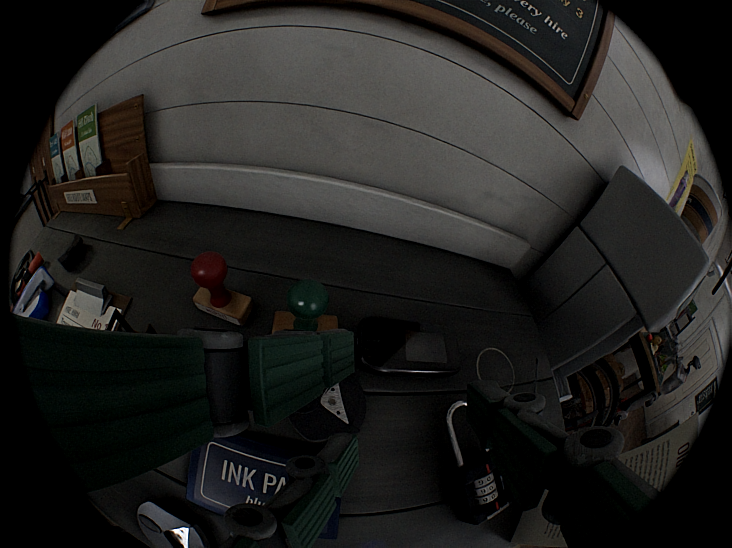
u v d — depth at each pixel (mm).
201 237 235
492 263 385
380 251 311
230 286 207
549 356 304
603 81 93
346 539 83
